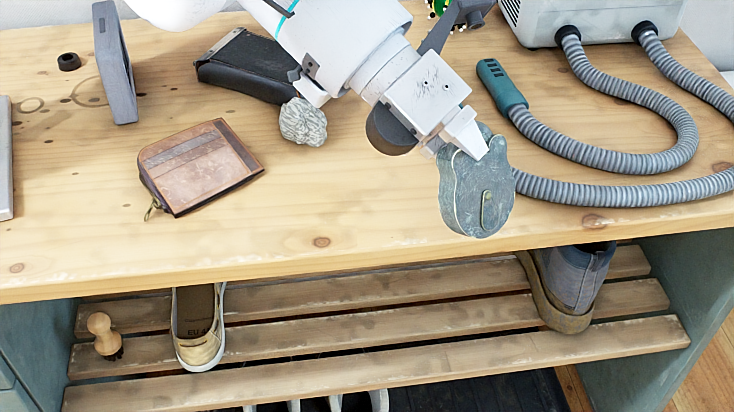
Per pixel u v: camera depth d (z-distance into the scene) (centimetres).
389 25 54.6
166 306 100.9
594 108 83.6
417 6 100.0
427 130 55.5
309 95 62.5
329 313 151.4
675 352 102.7
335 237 68.2
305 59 57.2
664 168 74.2
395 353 96.0
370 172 74.9
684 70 85.7
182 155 71.9
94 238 67.6
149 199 71.5
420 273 106.0
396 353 96.0
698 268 94.7
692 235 95.5
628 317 117.0
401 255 68.4
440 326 99.2
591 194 70.1
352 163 75.9
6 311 75.6
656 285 104.9
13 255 65.9
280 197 72.0
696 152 78.1
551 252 94.8
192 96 84.1
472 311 101.1
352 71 55.2
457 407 135.1
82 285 64.6
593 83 85.1
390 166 75.6
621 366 121.2
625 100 84.8
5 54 90.3
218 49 84.7
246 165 73.4
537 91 85.8
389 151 58.1
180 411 90.4
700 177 75.2
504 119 81.7
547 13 86.8
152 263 65.5
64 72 87.5
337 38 54.4
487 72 85.0
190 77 86.9
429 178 74.4
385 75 56.2
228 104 83.0
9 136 76.9
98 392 90.9
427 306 101.7
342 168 75.3
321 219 69.9
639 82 87.6
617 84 83.7
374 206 71.3
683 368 101.0
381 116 56.5
